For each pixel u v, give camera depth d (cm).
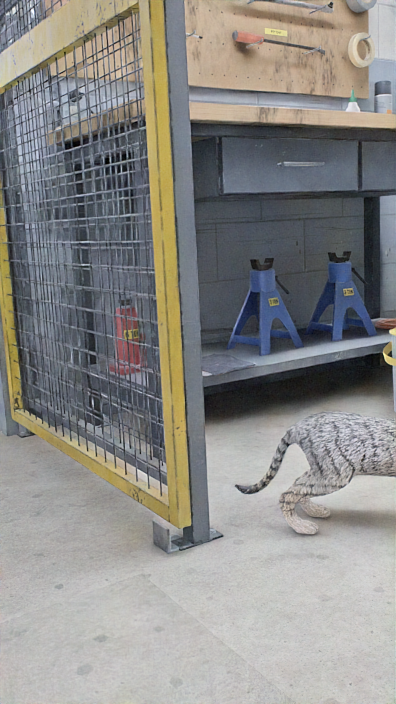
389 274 292.4
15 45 164.9
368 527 137.8
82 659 100.1
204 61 229.2
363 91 268.7
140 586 119.6
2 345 206.7
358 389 247.2
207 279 243.2
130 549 133.4
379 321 257.1
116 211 221.2
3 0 171.1
